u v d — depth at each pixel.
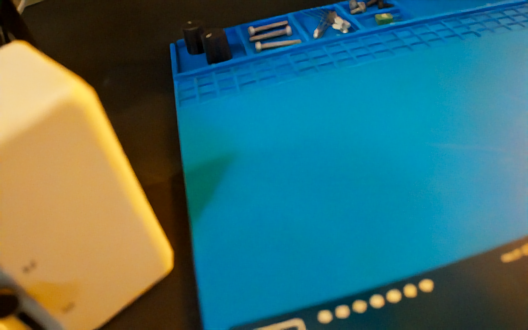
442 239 0.109
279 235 0.121
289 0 0.258
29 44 0.191
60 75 0.083
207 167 0.148
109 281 0.104
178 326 0.108
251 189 0.136
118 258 0.103
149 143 0.170
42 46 0.280
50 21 0.320
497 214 0.112
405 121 0.148
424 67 0.172
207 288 0.111
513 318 0.088
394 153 0.137
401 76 0.169
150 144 0.170
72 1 0.350
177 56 0.220
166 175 0.154
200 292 0.111
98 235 0.096
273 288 0.108
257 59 0.199
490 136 0.135
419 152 0.135
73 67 0.241
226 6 0.268
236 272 0.114
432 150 0.135
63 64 0.248
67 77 0.081
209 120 0.169
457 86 0.158
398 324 0.093
